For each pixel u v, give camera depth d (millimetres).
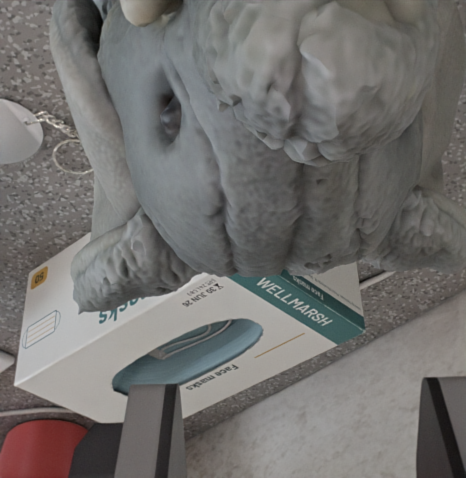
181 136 240
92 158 291
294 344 541
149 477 114
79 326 548
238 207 237
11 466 754
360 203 245
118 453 118
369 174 241
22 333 591
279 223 238
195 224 250
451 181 562
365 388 692
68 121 514
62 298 576
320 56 135
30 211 573
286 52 137
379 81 140
